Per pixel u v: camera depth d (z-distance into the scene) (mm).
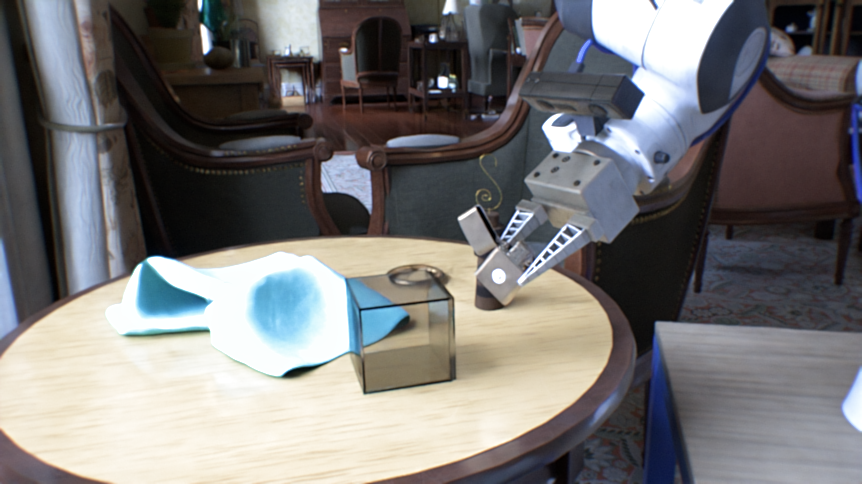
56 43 1149
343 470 505
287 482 493
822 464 669
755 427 731
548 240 1670
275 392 615
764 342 923
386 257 960
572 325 731
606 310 767
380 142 5833
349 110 8071
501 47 7257
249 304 685
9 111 1173
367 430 553
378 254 974
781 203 2374
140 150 1577
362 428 556
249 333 663
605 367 643
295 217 1655
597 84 600
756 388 808
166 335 736
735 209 2368
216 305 680
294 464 513
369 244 1019
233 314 673
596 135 646
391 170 1534
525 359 661
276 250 1005
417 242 1022
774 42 4731
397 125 6803
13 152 1187
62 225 1243
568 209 642
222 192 1612
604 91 590
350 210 1918
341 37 8465
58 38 1147
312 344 691
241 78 2147
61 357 694
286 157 1599
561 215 661
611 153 643
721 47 577
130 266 1306
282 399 603
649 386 1455
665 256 1238
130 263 1308
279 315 703
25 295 1206
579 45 1584
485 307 772
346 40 8391
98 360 685
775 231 3194
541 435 541
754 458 680
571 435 548
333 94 8546
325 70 8428
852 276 2624
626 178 644
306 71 8804
